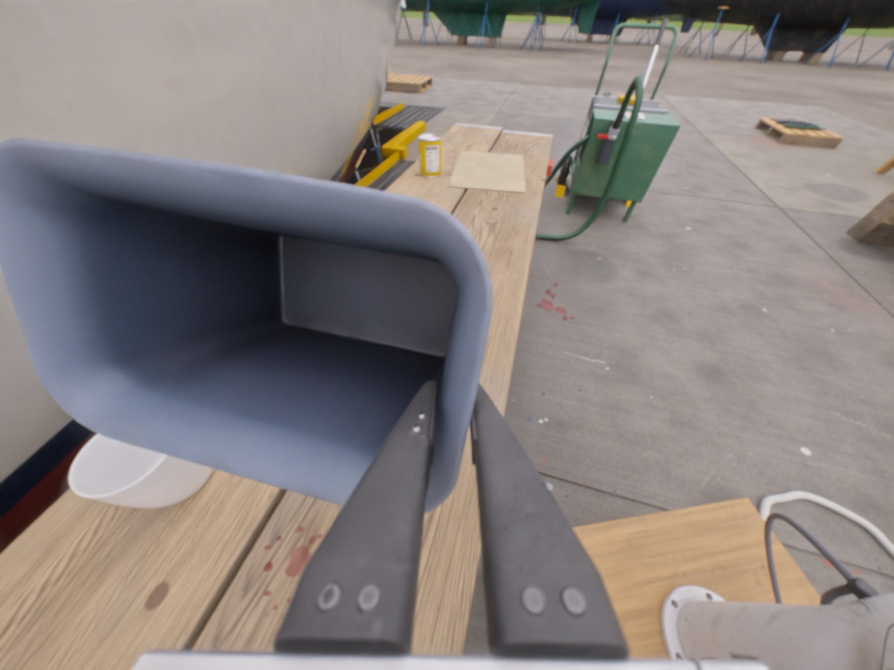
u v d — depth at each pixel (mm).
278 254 247
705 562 449
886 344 1407
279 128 896
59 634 266
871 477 994
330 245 239
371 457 144
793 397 1198
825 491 961
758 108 5027
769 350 1364
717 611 352
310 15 911
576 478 971
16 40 382
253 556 307
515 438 100
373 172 2549
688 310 1537
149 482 285
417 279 235
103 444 310
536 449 1032
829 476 993
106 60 469
